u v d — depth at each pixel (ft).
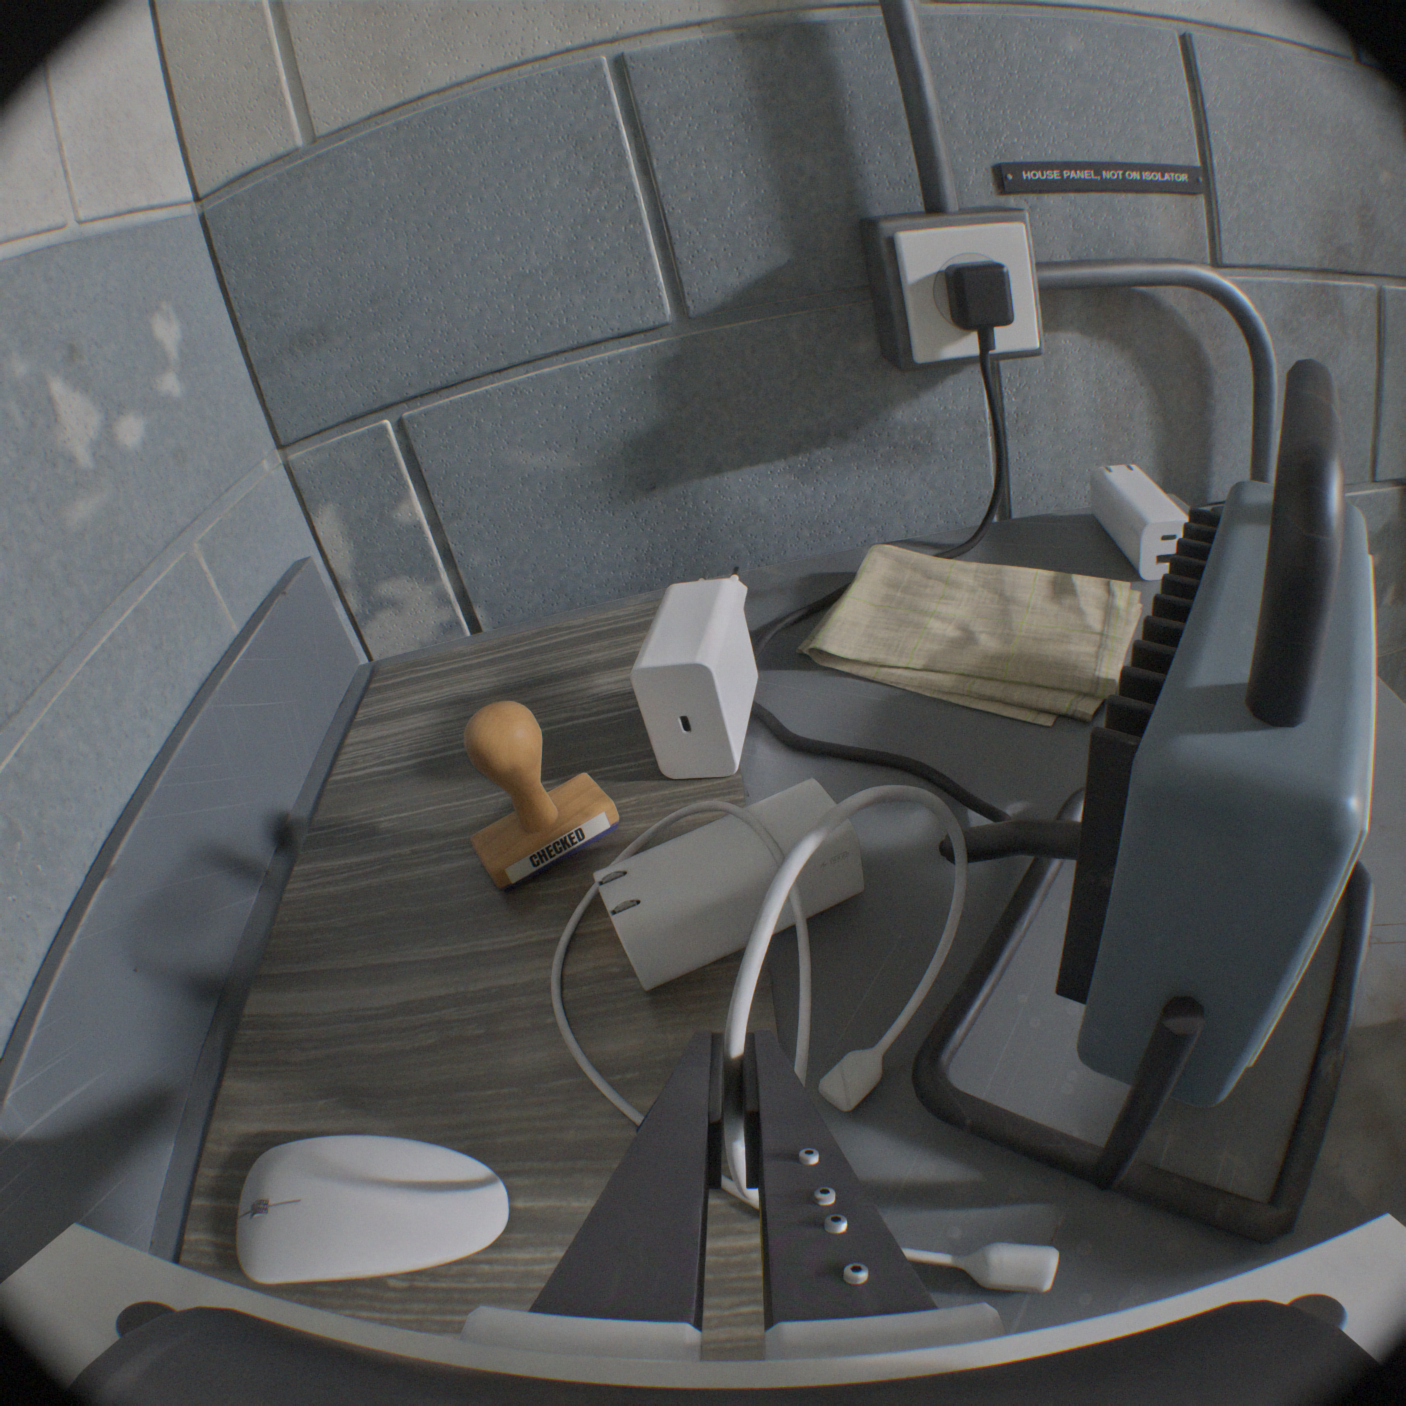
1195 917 0.448
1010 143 1.403
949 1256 0.620
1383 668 2.298
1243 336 1.646
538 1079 0.896
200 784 1.177
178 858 1.078
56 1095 0.685
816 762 1.257
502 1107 0.871
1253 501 0.615
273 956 1.133
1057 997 0.844
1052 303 1.625
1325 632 0.366
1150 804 0.431
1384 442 1.797
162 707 1.191
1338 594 0.485
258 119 1.243
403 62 1.228
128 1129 0.789
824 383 1.735
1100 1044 0.578
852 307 1.635
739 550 1.962
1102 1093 0.734
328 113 1.270
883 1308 0.221
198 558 1.372
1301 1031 0.700
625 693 1.498
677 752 1.242
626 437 1.784
